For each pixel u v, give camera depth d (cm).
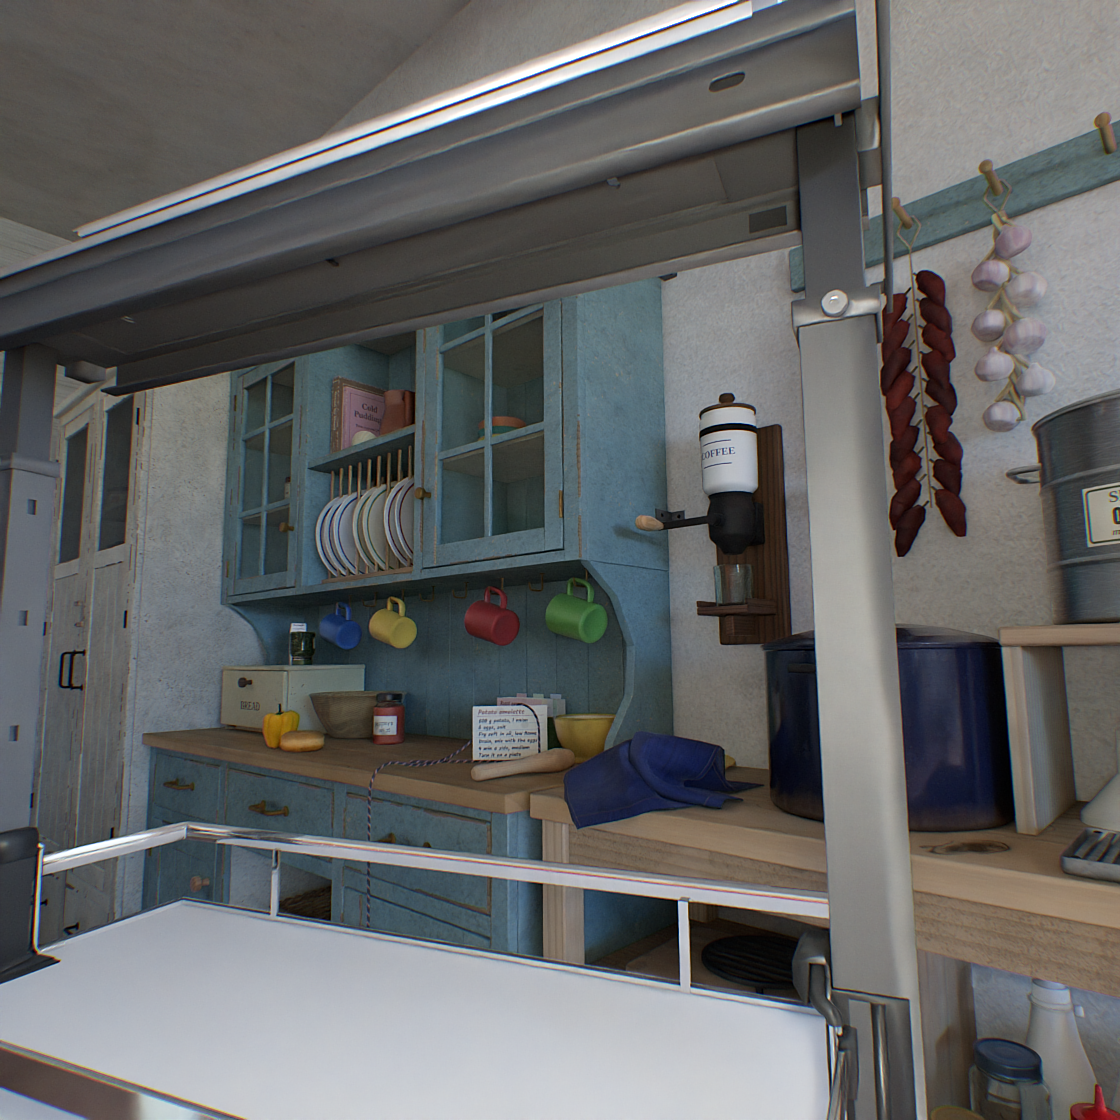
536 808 110.4
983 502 114.3
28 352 45.7
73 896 225.3
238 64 237.1
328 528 193.1
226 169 287.8
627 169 27.1
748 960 107.8
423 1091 29.8
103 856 48.0
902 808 23.3
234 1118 18.8
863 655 24.2
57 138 269.8
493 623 152.7
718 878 92.2
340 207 31.4
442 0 214.8
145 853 206.0
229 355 45.8
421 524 162.7
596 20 179.9
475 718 147.9
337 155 31.4
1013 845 78.5
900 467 119.8
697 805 101.1
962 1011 103.2
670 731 145.9
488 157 28.5
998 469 113.3
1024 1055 89.7
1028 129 114.5
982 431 115.2
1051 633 82.0
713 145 25.9
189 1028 35.1
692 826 92.5
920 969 93.0
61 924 230.6
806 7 23.9
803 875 85.1
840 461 25.2
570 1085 30.1
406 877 128.0
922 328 120.1
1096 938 66.7
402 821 130.1
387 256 37.1
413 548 163.9
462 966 41.9
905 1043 22.4
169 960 43.1
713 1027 34.7
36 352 46.1
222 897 173.5
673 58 25.6
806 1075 30.7
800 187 27.0
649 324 153.4
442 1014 36.3
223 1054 32.8
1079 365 107.4
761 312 142.9
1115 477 80.6
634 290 150.5
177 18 219.9
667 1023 35.1
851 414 25.2
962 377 117.8
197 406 230.8
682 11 25.8
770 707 99.8
